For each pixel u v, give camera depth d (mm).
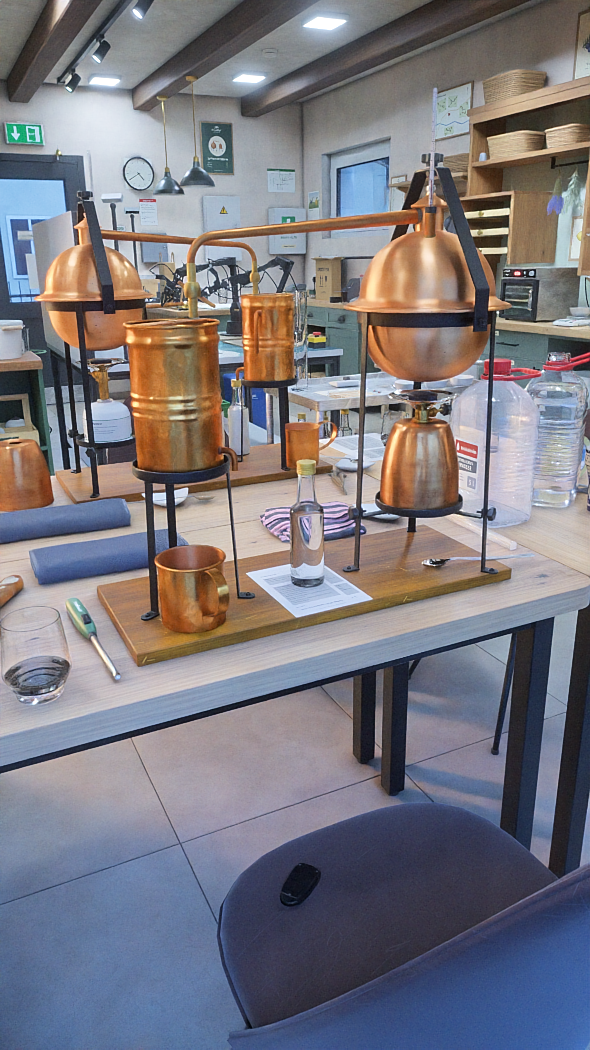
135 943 1490
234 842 1744
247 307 1801
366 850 1068
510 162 4714
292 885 993
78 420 6439
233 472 1874
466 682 2383
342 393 2449
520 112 4451
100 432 1734
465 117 5296
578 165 4485
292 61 5812
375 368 6384
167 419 1034
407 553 1343
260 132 7253
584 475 1872
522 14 4709
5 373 3672
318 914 964
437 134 5593
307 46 5409
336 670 1066
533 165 4799
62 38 4548
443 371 1156
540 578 1280
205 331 1023
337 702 2287
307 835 1110
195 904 1578
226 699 999
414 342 1121
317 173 7290
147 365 1018
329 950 914
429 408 1233
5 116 6312
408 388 2477
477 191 5003
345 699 2302
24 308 6794
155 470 1066
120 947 1482
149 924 1532
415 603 1195
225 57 5035
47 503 1709
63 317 1619
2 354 3398
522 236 4603
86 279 1583
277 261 3973
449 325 1101
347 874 1026
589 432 2225
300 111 7362
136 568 1345
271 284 7734
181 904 1578
